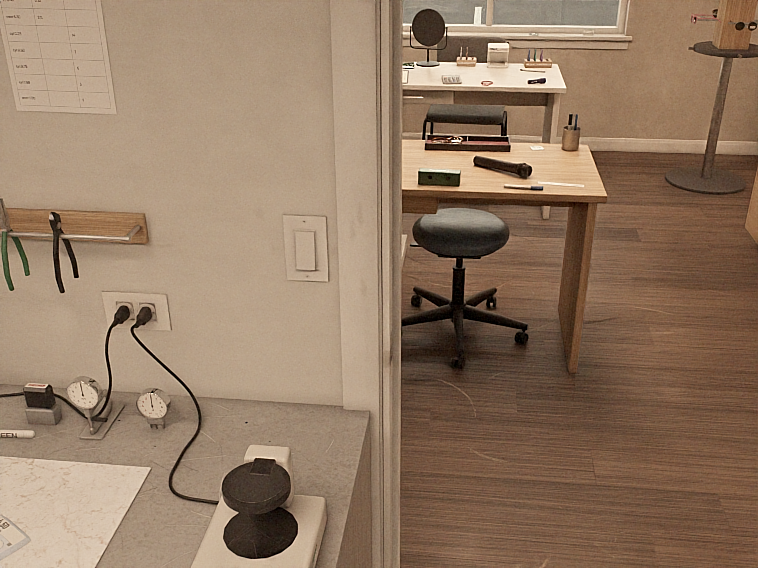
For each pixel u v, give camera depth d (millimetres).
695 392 3003
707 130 5528
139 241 1295
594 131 5624
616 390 3019
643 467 2624
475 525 2394
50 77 1200
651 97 5474
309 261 1273
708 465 2630
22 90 1215
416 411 2909
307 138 1196
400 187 1269
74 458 1284
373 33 1108
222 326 1364
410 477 2589
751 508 2450
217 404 1413
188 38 1150
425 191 2820
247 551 1035
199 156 1230
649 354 3245
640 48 5340
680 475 2587
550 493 2516
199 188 1254
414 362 3204
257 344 1372
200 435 1334
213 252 1302
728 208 4666
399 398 1453
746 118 5461
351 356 1346
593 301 3654
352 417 1376
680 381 3070
